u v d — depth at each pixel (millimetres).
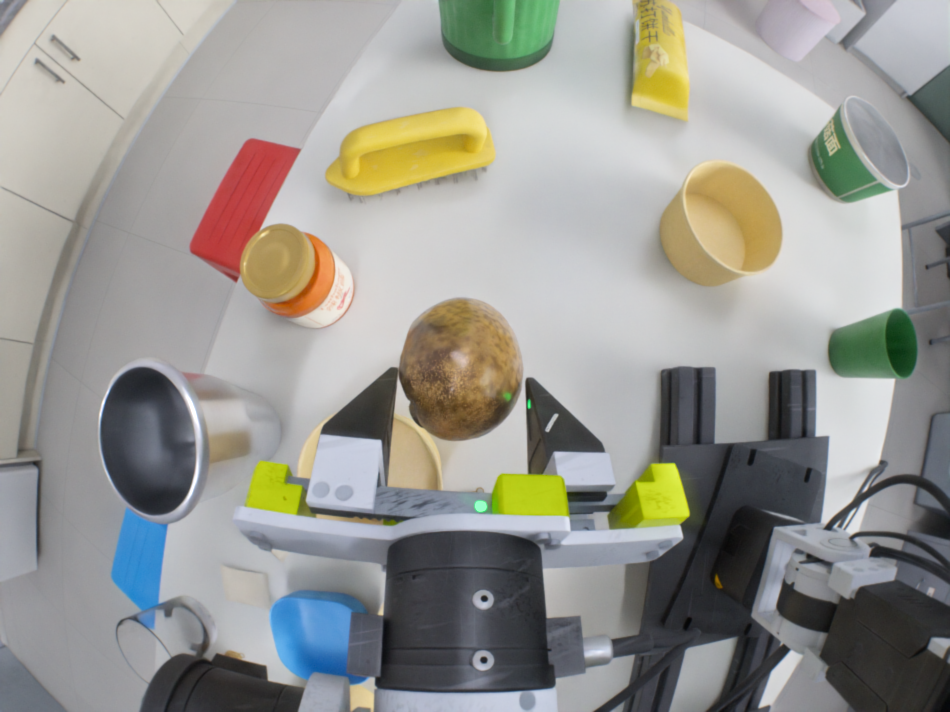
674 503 141
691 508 328
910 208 1177
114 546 1097
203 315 1165
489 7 317
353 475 139
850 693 110
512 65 404
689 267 368
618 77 415
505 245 397
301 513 143
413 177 367
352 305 394
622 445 379
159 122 1245
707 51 421
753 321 388
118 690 1029
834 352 369
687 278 391
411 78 418
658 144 407
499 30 302
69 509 1109
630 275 393
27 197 796
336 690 88
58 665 1027
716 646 356
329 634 360
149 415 283
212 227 710
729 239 387
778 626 198
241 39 1274
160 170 1221
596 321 390
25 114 635
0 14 398
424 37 424
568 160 405
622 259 395
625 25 425
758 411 380
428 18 427
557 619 118
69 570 1084
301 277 289
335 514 137
